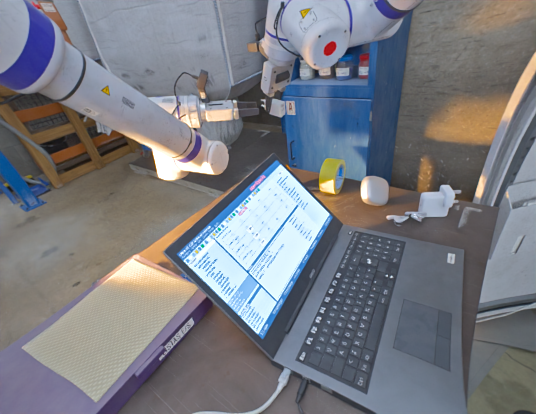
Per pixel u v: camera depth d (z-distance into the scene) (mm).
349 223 839
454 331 529
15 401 529
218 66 1646
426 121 1789
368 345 526
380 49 1324
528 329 1394
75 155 3507
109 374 526
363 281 640
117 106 585
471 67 1550
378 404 454
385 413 445
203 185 2805
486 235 733
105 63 1944
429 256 675
